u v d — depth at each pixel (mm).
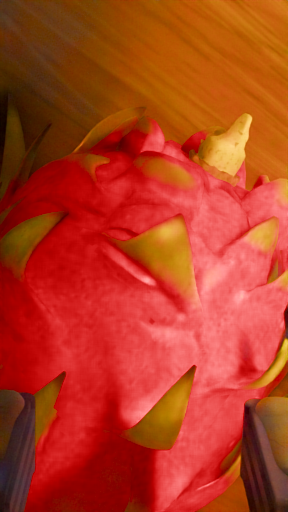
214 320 234
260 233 236
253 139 307
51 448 233
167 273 226
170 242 224
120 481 237
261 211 246
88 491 238
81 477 236
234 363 237
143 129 250
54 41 273
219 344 235
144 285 227
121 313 228
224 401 237
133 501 236
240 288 237
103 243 229
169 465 237
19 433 181
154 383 230
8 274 231
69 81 279
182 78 290
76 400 229
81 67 278
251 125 305
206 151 254
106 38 278
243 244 236
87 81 280
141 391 229
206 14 285
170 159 234
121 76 284
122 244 226
